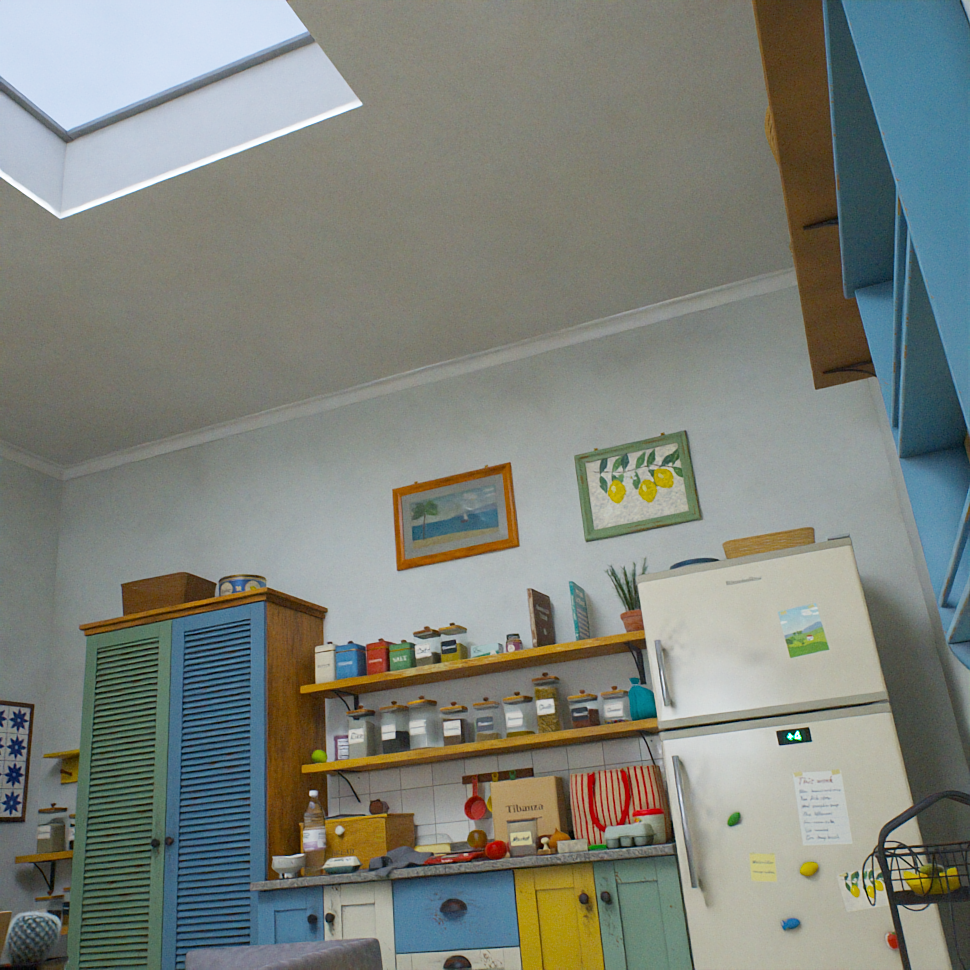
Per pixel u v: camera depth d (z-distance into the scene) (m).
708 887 2.817
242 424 4.894
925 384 1.535
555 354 4.366
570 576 4.010
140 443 5.052
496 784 3.606
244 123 3.088
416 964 3.199
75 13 2.922
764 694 2.924
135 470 5.101
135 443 5.046
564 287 3.997
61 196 3.317
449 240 3.612
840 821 2.742
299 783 3.928
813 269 2.522
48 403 4.538
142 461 5.102
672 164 3.316
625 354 4.234
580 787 3.481
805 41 1.772
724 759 2.910
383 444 4.564
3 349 4.048
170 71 3.167
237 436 4.913
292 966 2.393
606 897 3.012
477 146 3.139
